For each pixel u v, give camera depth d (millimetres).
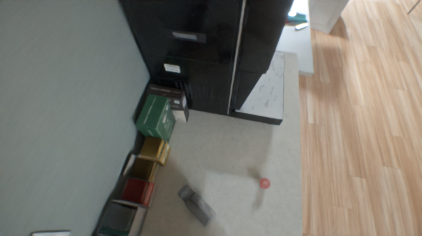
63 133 390
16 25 274
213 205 672
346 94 1955
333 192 1496
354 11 2650
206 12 423
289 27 1314
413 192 1493
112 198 619
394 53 2248
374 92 1968
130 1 437
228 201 678
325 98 1931
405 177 1550
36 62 313
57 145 381
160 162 690
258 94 805
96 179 521
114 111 548
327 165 1600
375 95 1949
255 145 780
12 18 267
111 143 561
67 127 397
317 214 1422
